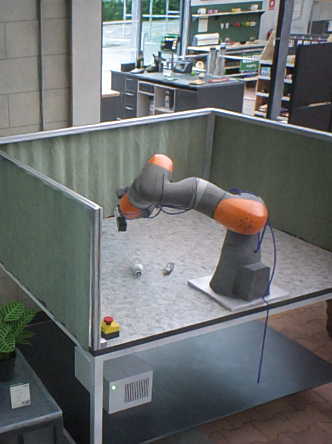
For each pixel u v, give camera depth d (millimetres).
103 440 2805
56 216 2445
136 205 2917
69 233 2357
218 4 12527
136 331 2523
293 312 4229
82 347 2420
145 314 2648
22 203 2787
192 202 2649
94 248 2231
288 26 4172
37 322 4286
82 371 3174
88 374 3110
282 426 3165
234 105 8292
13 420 2268
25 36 3511
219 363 3317
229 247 2700
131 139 3656
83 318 2366
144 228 3582
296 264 3023
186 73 9183
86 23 3547
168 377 3225
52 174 3545
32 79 3620
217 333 3600
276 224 3460
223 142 3755
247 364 3294
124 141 3645
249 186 3615
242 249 2666
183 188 2640
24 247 2872
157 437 2804
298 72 4412
